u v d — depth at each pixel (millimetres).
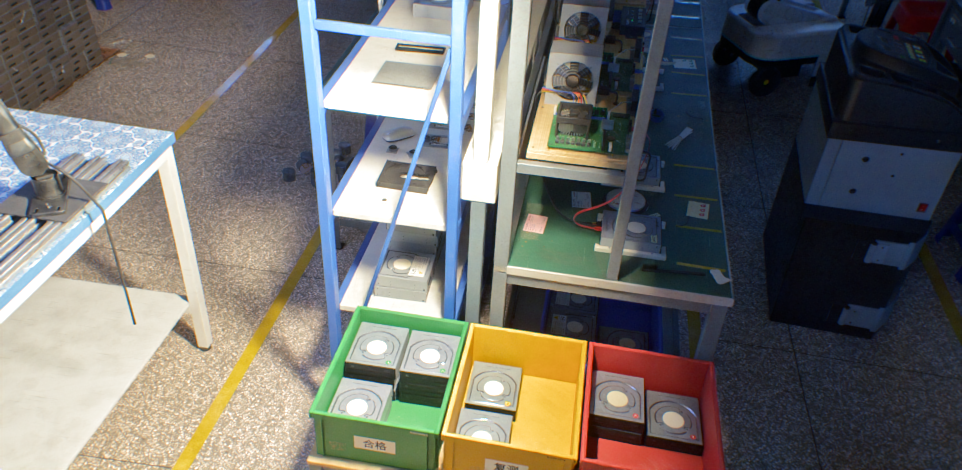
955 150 2836
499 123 2252
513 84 1930
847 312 3157
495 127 2232
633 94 2252
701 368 2259
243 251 3539
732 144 4448
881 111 2832
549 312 2845
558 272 2237
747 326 3260
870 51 2879
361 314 2390
